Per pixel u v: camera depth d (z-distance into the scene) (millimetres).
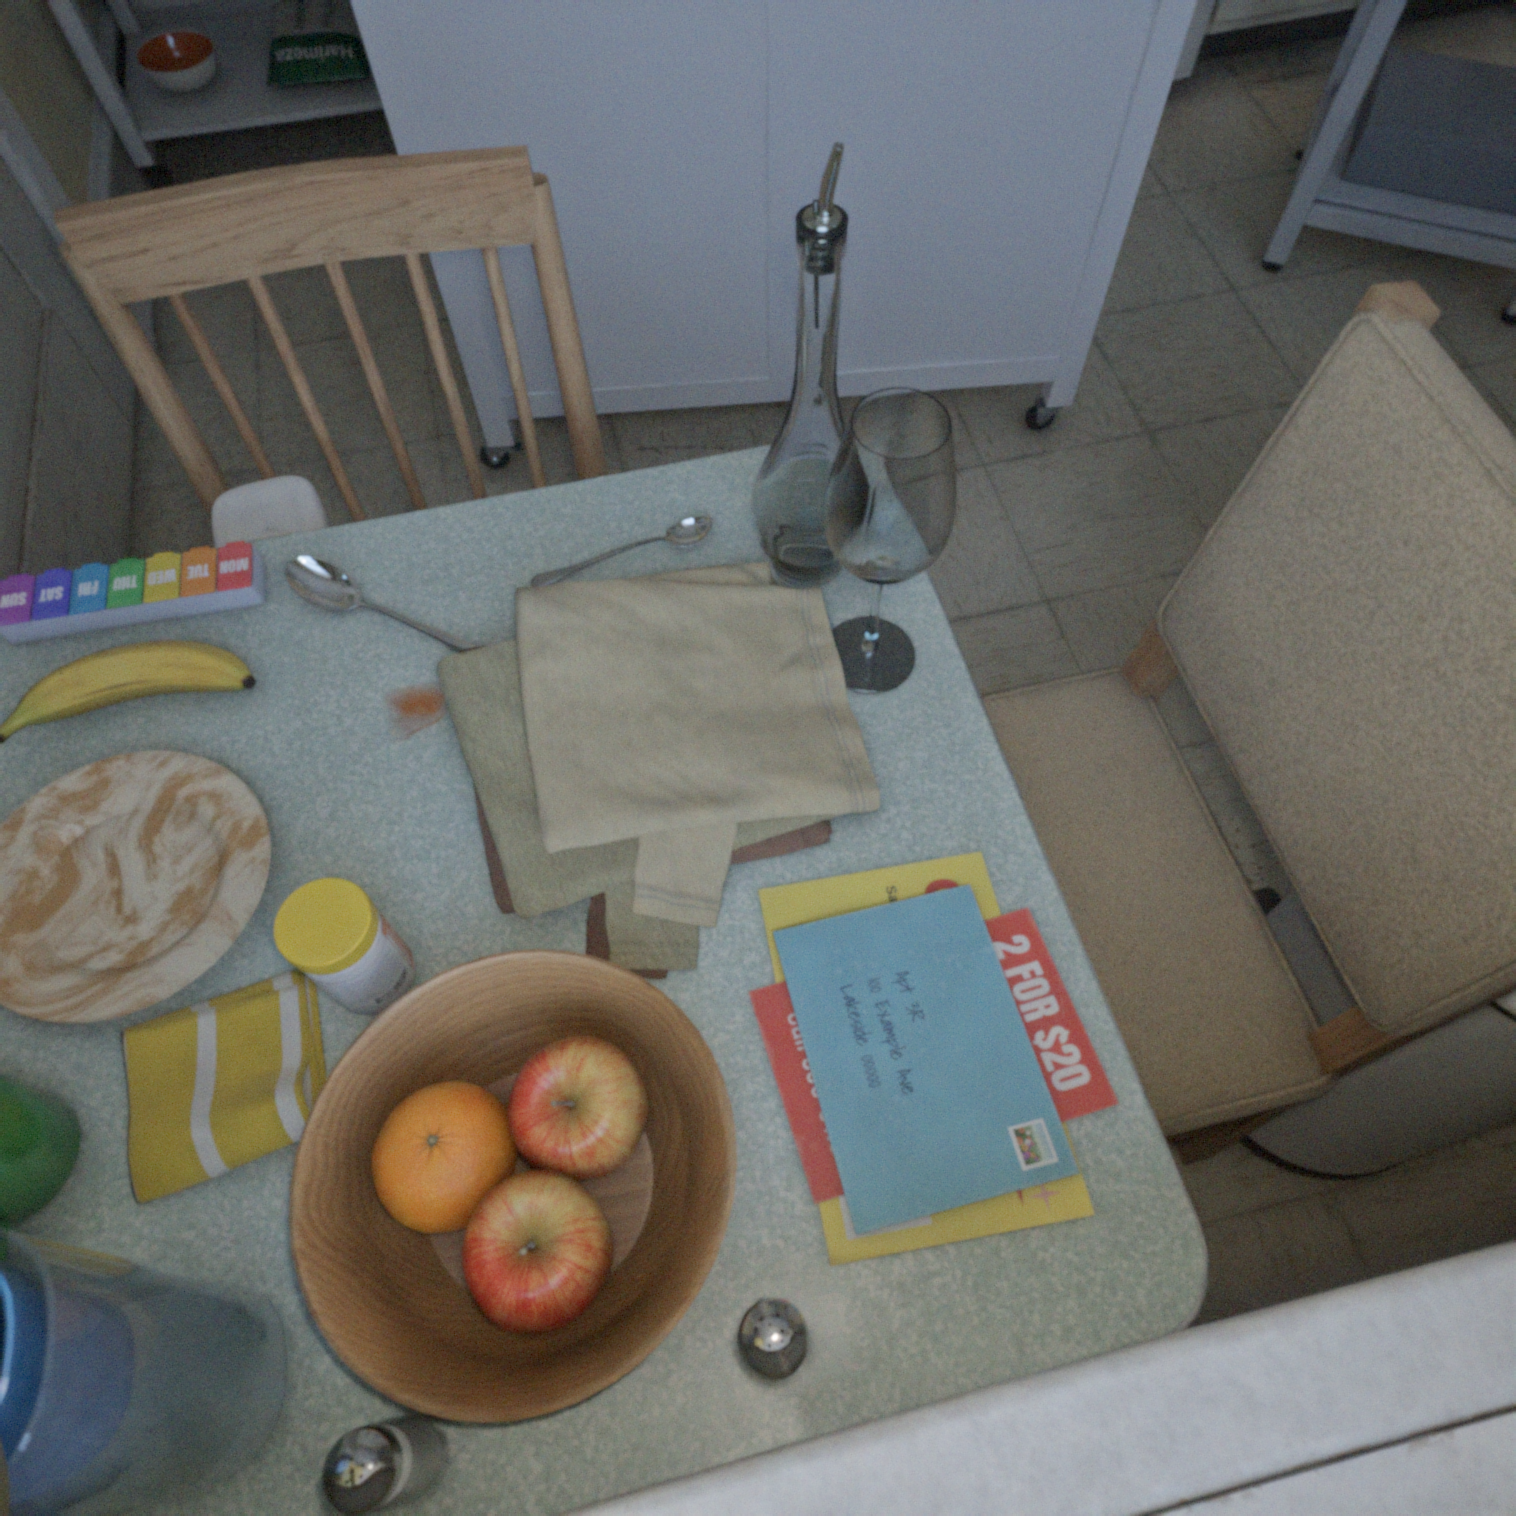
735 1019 690
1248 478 903
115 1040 690
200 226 916
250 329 2122
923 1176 637
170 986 688
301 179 909
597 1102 585
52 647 837
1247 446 1943
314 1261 561
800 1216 634
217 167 2370
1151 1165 645
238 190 903
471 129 1426
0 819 766
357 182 919
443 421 1998
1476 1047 945
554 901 704
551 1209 558
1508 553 683
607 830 718
